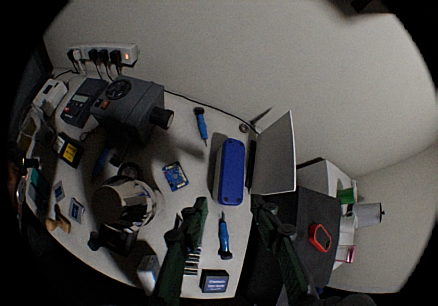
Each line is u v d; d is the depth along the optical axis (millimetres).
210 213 303
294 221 232
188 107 378
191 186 308
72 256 310
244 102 381
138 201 99
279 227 81
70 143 173
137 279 166
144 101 220
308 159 605
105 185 75
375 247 286
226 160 280
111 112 184
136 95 217
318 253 225
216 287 212
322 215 269
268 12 135
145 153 286
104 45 166
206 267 246
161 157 300
